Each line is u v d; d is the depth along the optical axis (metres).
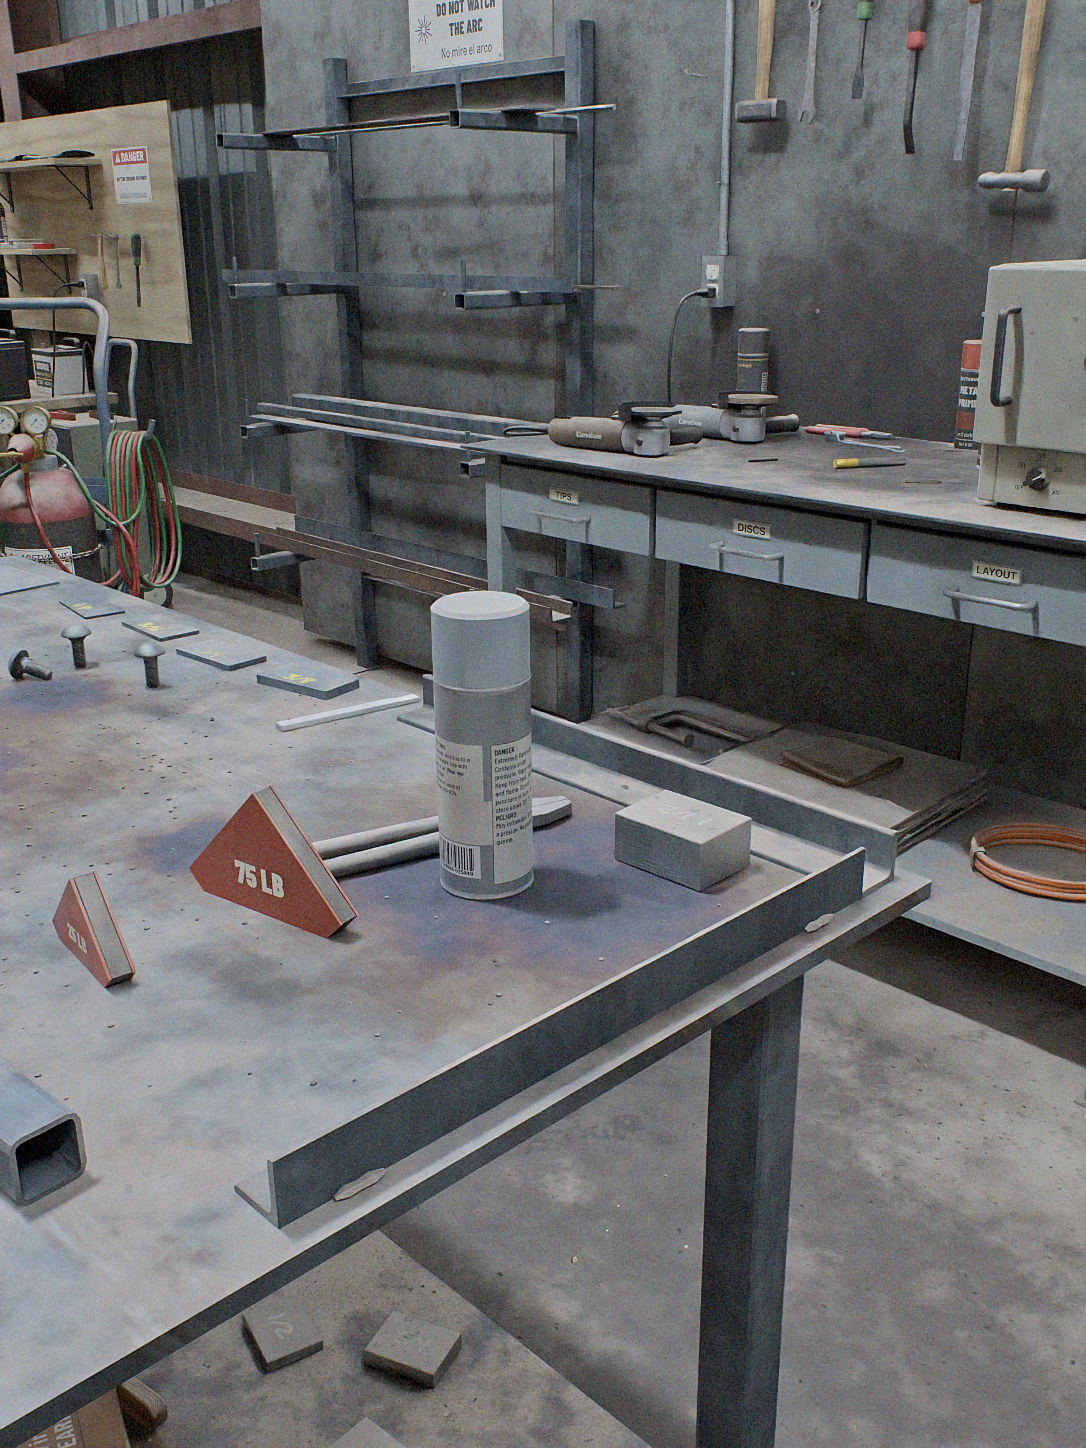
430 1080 0.695
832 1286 1.822
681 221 3.133
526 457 2.700
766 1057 0.999
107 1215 0.658
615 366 3.383
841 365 2.923
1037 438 2.019
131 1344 0.582
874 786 2.693
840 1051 2.339
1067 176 2.490
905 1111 2.178
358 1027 0.810
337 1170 0.665
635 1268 1.857
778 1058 1.011
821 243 2.886
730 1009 0.837
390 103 3.738
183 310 4.747
